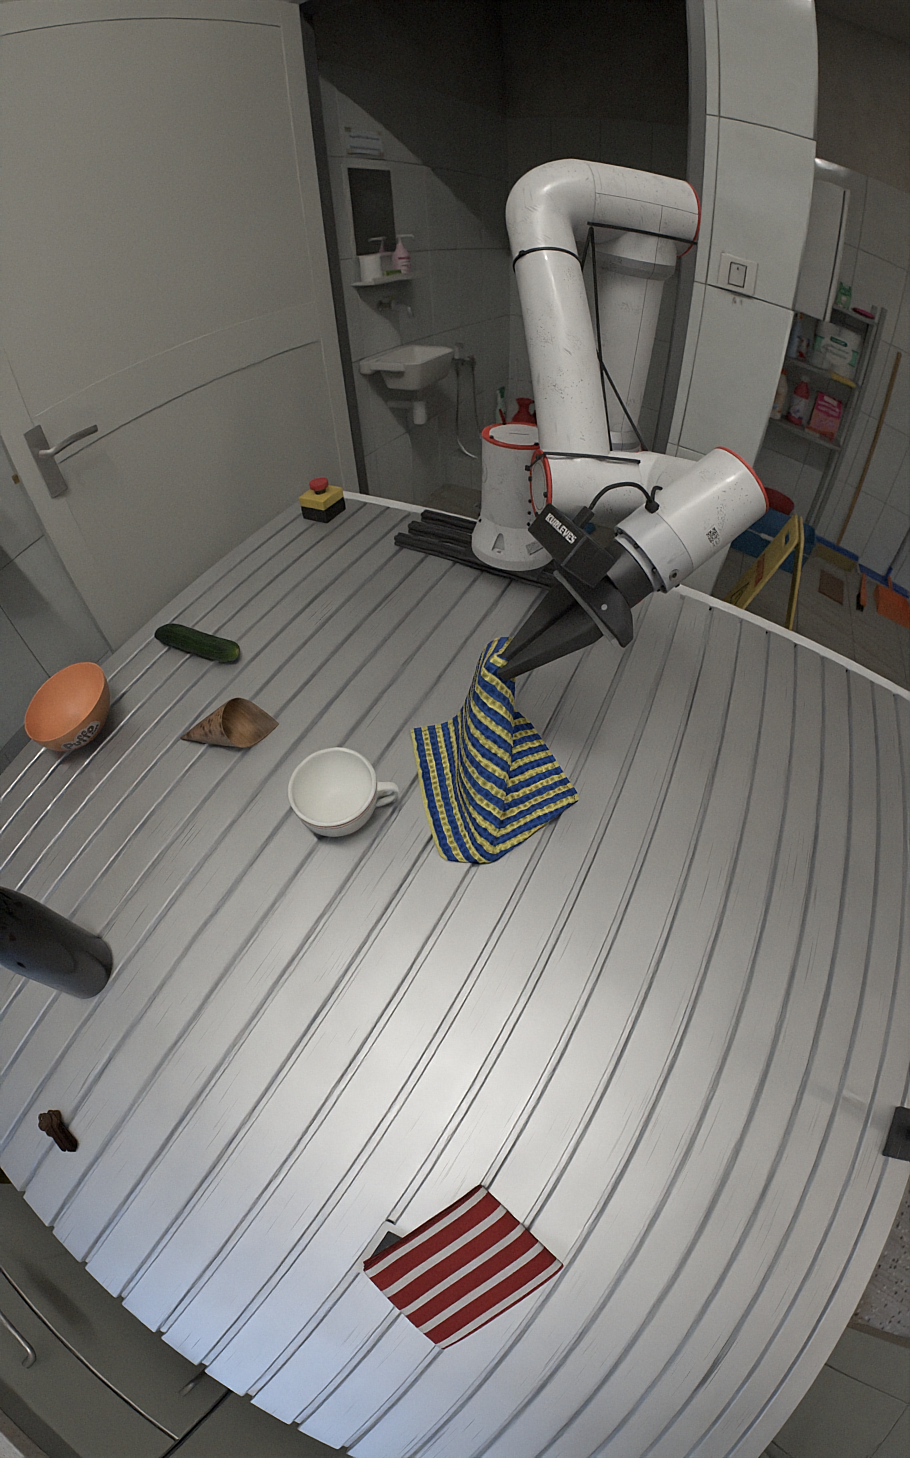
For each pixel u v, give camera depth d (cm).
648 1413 16.9
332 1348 25.5
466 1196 35.3
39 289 53.9
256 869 56.9
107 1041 44.5
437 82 90.5
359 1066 43.9
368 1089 42.5
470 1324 26.7
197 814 61.6
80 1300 30.5
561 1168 37.4
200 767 65.8
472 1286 29.4
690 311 74.7
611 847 55.9
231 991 48.5
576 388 43.0
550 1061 44.0
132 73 29.4
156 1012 46.9
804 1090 36.7
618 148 120.4
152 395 89.2
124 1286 27.4
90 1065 42.6
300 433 132.4
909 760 58.5
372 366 156.9
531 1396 21.3
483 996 47.5
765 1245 27.2
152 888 55.7
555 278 39.0
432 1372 23.7
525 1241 31.7
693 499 38.3
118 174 47.9
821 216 61.7
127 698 74.7
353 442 158.1
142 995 47.9
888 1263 46.6
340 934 52.1
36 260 49.2
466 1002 47.2
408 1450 16.8
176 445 102.1
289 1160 39.0
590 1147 37.5
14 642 101.0
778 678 69.5
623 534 42.9
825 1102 35.1
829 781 58.1
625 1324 25.1
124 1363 23.9
